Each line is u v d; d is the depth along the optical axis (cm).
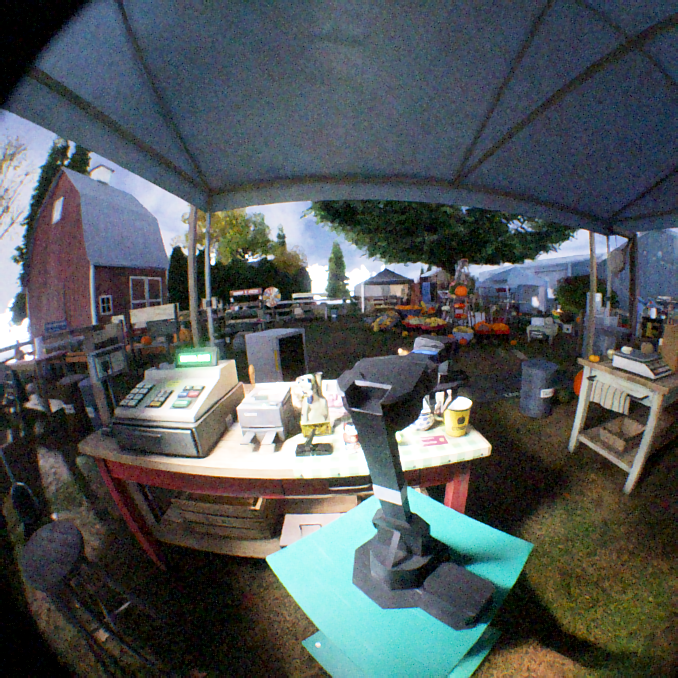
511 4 52.7
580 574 72.2
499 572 38.7
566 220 247.6
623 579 58.5
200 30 46.8
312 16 62.3
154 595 50.3
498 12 60.0
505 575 37.7
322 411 78.3
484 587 32.2
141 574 57.0
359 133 154.9
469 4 58.0
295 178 193.8
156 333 80.9
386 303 1556.7
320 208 1121.6
